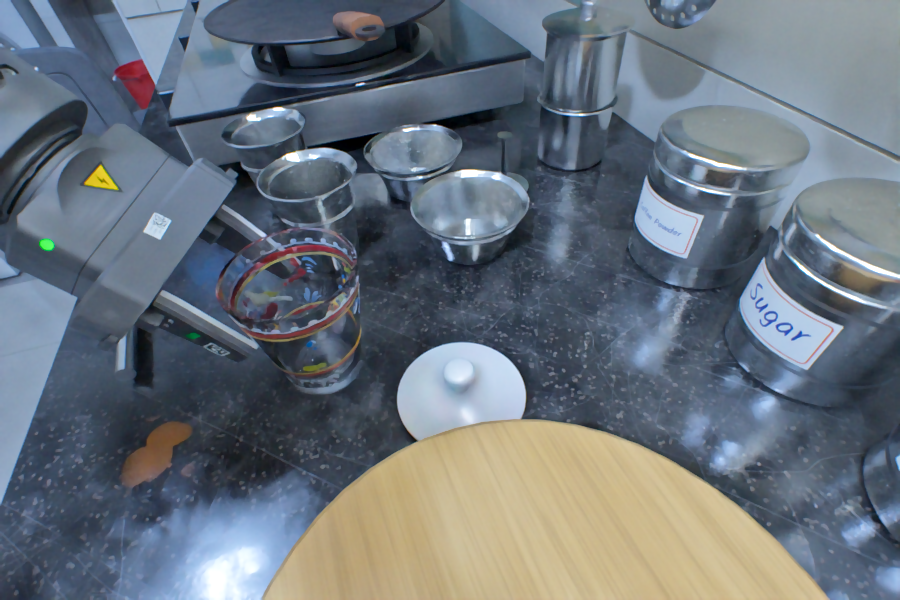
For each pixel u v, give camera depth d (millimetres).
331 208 348
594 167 485
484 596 192
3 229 2054
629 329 331
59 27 2314
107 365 343
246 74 522
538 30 700
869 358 242
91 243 220
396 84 497
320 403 306
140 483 276
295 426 296
